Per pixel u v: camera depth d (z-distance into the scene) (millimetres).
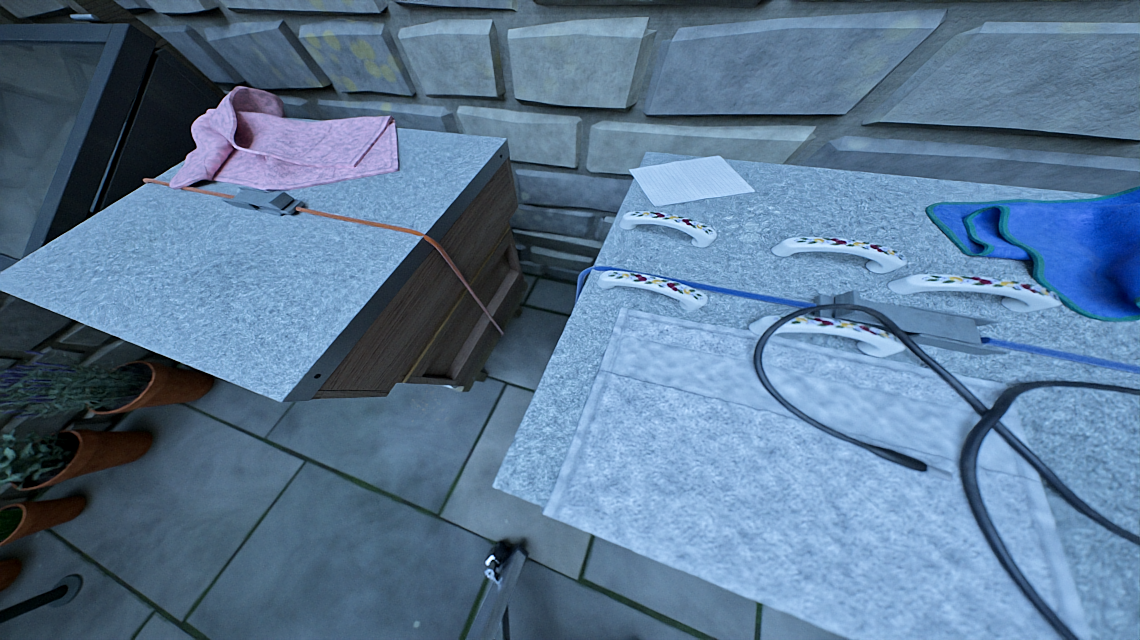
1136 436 163
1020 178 396
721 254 252
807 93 373
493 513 841
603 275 233
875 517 152
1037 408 174
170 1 512
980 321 192
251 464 971
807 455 168
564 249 975
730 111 418
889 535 148
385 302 283
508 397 1008
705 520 157
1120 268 198
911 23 298
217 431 1039
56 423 956
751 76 375
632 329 219
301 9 459
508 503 850
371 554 818
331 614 760
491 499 859
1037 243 219
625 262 256
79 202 425
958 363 190
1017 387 174
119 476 989
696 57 373
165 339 258
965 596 135
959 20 292
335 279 277
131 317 275
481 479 888
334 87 604
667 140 490
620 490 167
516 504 847
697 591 722
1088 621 131
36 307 837
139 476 983
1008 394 170
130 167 454
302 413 1044
